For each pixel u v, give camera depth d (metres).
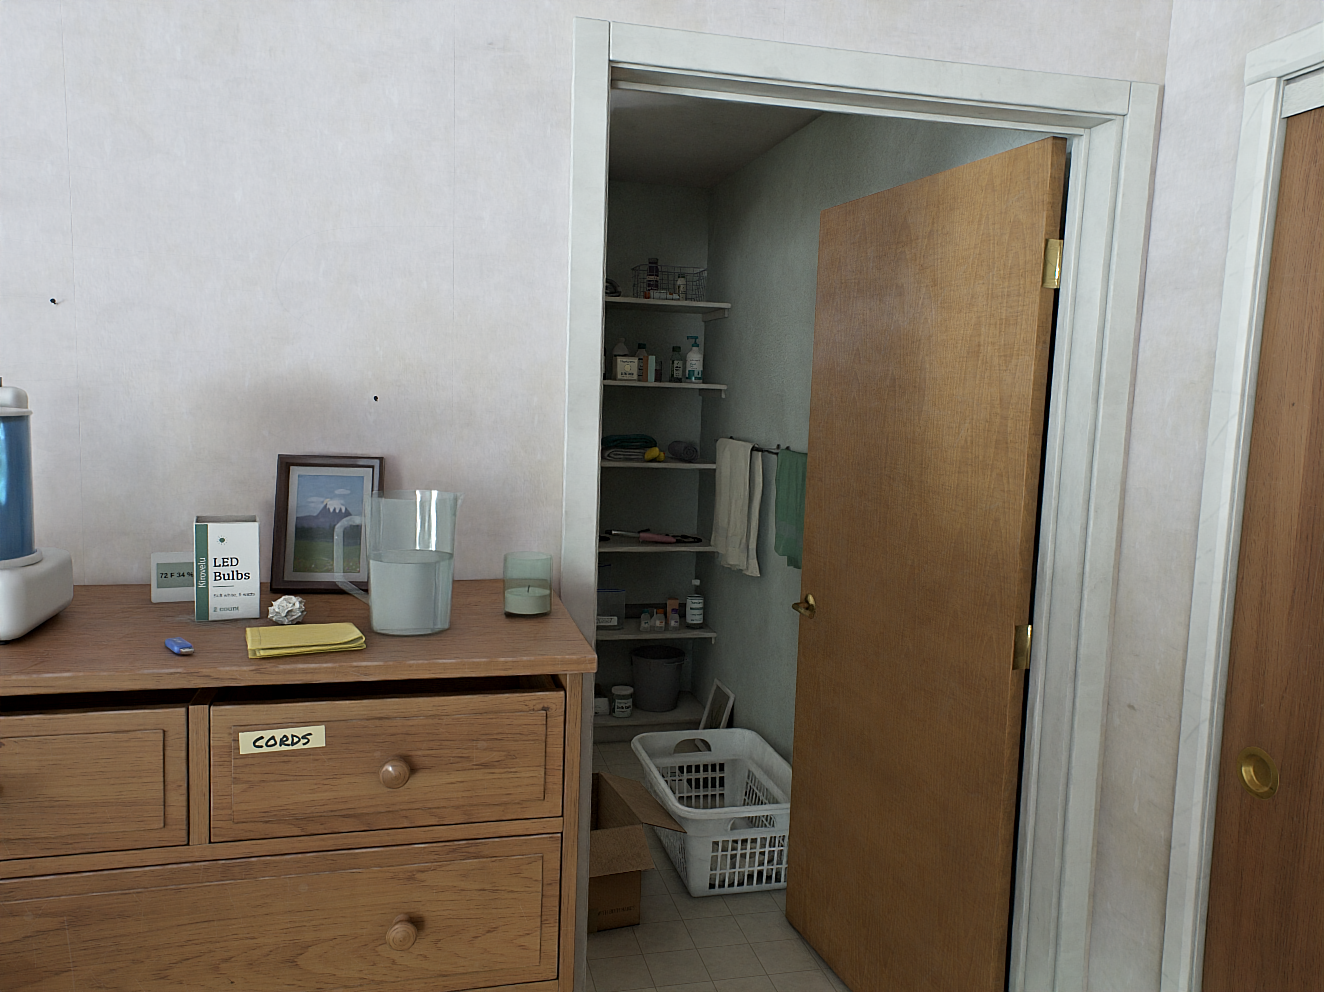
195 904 1.132
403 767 1.137
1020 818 2.078
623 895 2.898
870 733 2.530
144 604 1.378
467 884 1.203
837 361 2.674
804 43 1.667
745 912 3.022
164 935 1.128
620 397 4.621
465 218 1.573
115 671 1.073
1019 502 2.005
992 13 1.738
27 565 1.195
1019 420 2.004
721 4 1.628
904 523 2.382
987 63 1.746
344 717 1.149
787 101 1.741
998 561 2.065
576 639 1.262
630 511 4.695
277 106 1.493
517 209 1.590
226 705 1.120
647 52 1.596
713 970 2.719
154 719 1.102
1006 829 2.076
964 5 1.725
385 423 1.580
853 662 2.605
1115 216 1.832
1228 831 1.690
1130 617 1.895
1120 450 1.882
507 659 1.168
